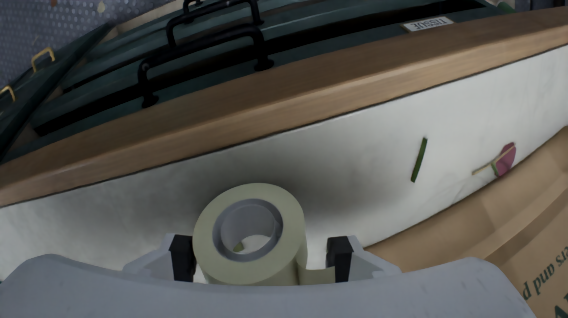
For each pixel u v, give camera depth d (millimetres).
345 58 167
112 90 424
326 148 161
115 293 83
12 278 66
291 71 169
